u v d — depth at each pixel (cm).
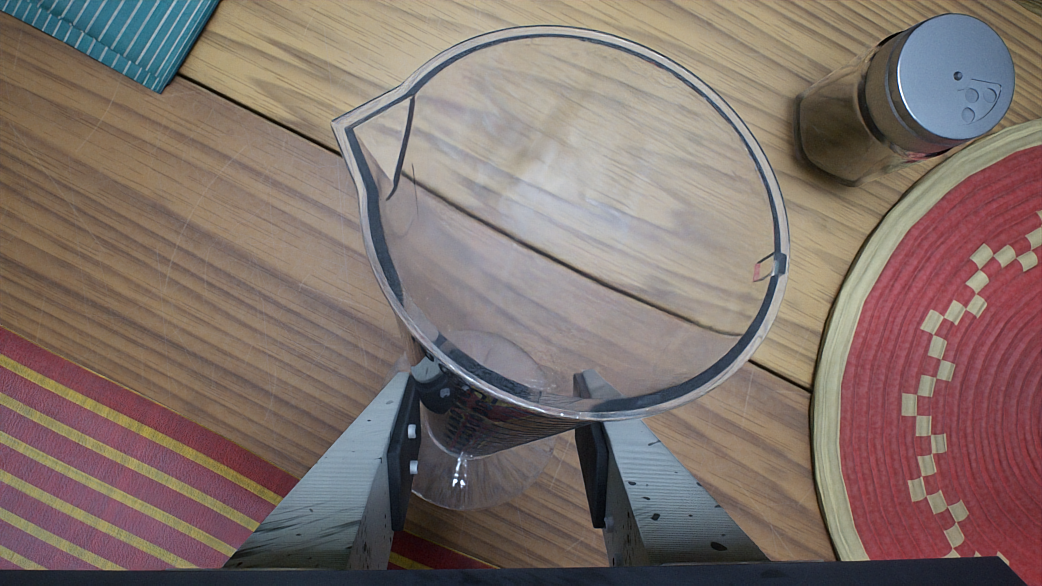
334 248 30.2
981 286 31.7
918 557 31.6
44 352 29.2
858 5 31.7
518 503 30.9
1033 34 32.3
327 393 30.3
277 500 29.9
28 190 29.3
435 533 30.6
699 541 9.0
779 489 31.7
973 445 31.7
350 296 30.3
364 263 30.3
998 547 31.9
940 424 31.5
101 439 29.4
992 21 32.2
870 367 31.3
